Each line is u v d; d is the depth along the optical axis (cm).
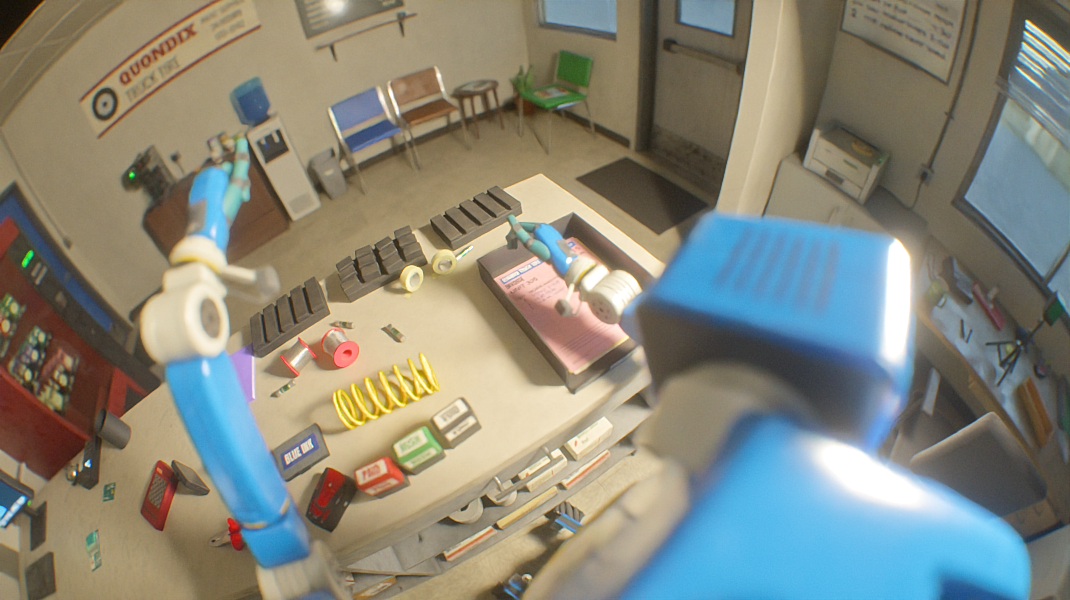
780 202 161.4
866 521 9.4
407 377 67.9
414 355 71.0
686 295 19.7
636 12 211.2
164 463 55.0
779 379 16.9
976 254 88.7
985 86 50.3
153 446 59.8
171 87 178.0
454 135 364.7
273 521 28.7
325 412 64.5
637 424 108.7
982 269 87.1
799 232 19.4
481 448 58.0
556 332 69.5
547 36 308.6
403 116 306.3
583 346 66.9
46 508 39.4
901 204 120.9
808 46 104.0
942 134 84.2
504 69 352.5
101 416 55.5
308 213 308.2
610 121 309.2
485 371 67.1
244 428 28.8
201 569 42.4
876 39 90.7
